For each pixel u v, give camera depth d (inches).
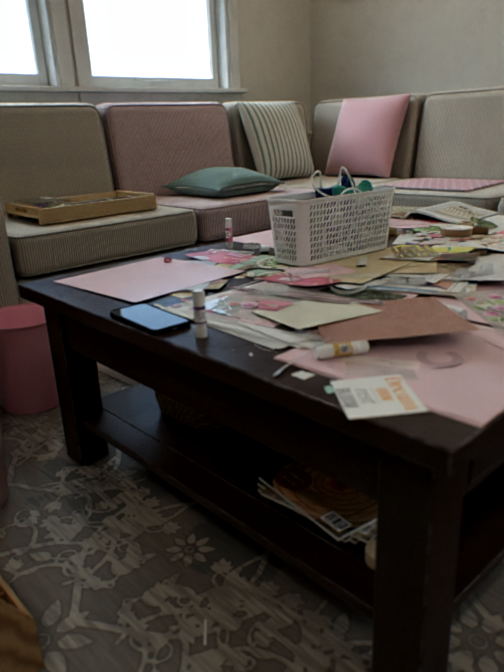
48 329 53.14
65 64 119.48
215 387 36.93
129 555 44.18
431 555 27.52
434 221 73.43
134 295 46.33
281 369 31.32
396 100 127.56
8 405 66.87
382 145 128.08
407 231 68.08
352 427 26.84
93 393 54.84
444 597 29.72
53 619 38.76
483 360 31.50
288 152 131.76
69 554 44.58
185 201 104.99
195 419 49.96
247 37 149.32
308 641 36.29
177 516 48.33
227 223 63.14
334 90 162.46
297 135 134.27
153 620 38.31
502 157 115.82
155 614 38.76
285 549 36.50
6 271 77.21
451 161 123.49
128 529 47.03
